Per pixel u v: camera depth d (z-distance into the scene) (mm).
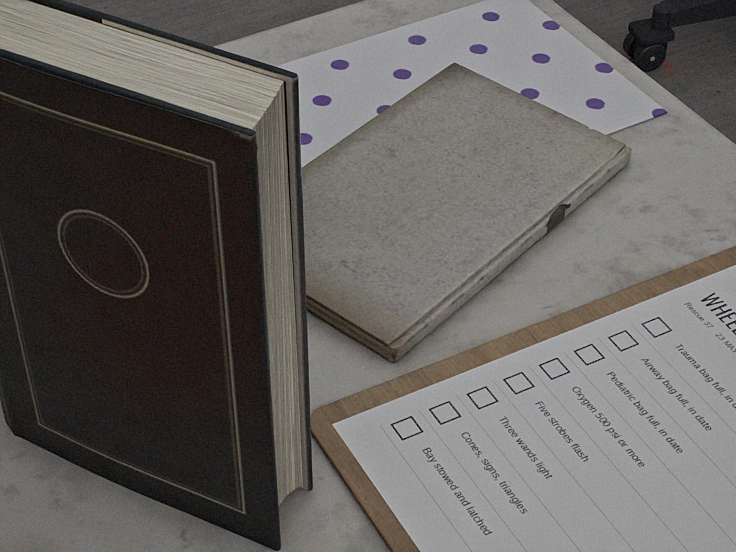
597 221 855
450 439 722
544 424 730
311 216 835
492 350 770
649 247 838
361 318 774
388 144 886
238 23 2387
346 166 870
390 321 773
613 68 972
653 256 832
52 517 689
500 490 698
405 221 833
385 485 700
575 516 686
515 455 715
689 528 681
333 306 781
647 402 741
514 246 819
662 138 916
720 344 773
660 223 854
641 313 791
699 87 2254
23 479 707
